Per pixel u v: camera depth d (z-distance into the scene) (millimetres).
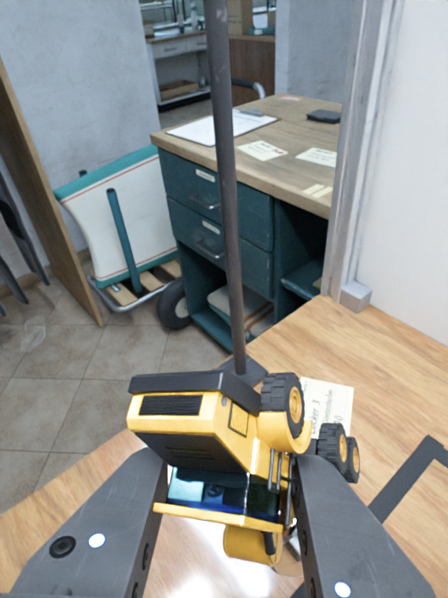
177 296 1708
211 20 290
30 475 1353
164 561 405
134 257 1744
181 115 4594
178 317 1782
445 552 393
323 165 961
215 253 1277
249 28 2844
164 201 1757
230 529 171
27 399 1603
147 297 1709
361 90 472
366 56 448
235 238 416
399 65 463
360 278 671
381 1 410
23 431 1489
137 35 1952
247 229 1072
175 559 405
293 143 1091
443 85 437
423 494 437
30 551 420
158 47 4287
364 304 663
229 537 168
